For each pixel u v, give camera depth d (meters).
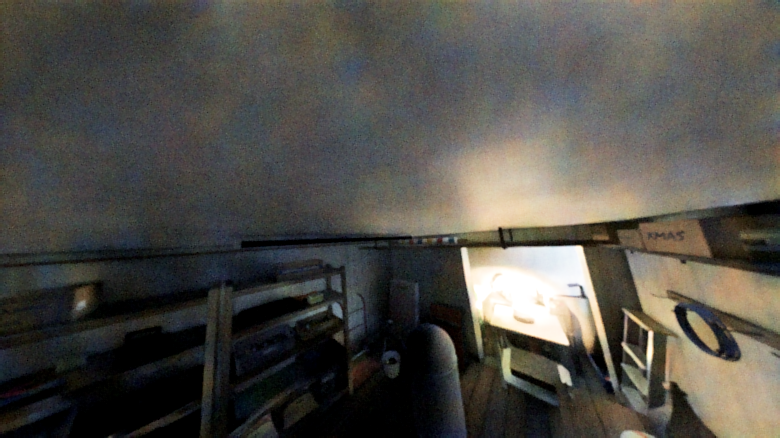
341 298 1.743
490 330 2.611
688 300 0.781
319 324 1.575
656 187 0.223
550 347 1.924
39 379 0.768
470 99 0.061
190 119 0.063
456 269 2.196
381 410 1.477
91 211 0.176
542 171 0.138
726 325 0.639
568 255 2.091
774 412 0.572
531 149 0.101
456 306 2.182
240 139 0.076
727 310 0.646
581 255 1.460
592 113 0.072
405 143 0.086
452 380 1.233
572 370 1.302
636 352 1.133
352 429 1.340
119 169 0.095
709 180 0.202
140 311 0.863
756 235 0.381
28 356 0.838
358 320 2.341
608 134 0.089
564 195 0.239
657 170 0.153
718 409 0.780
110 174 0.100
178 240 0.641
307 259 1.845
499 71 0.051
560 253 2.142
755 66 0.055
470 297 2.098
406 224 0.543
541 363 1.682
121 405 0.902
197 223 0.289
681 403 0.691
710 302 0.705
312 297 1.585
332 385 1.598
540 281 2.272
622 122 0.080
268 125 0.068
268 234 0.612
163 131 0.068
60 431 0.740
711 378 0.780
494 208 0.320
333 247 2.240
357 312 2.351
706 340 0.762
